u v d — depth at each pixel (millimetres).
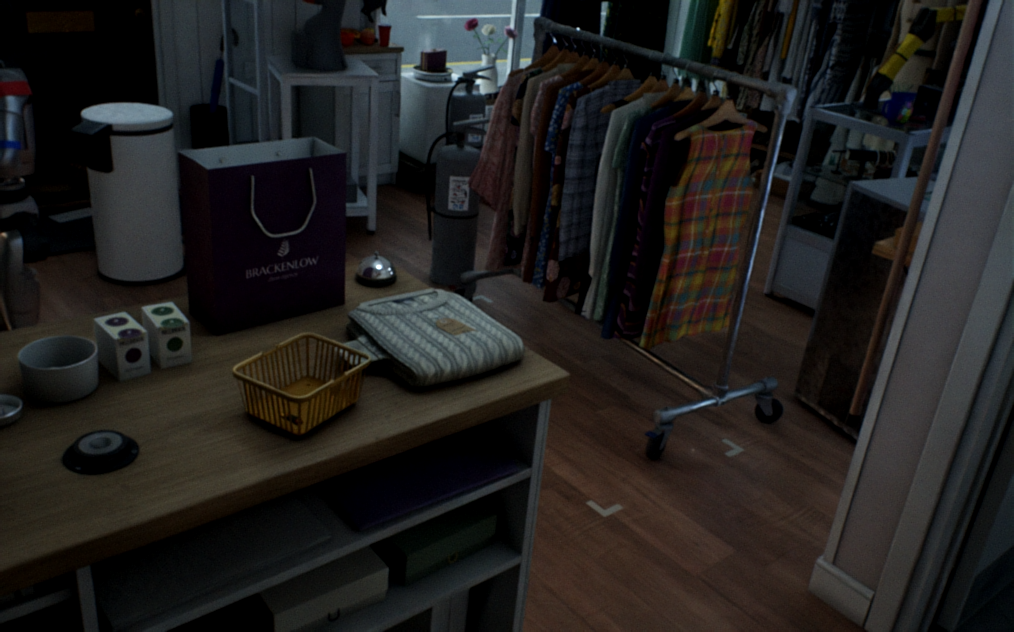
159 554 1383
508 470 1656
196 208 1561
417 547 1654
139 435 1324
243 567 1372
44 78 4469
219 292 1585
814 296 4212
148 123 3683
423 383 1491
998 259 1959
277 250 1629
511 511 1766
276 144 1674
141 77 4749
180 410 1391
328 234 1688
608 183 3146
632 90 3295
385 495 1560
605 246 3260
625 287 3160
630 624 2360
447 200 4045
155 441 1313
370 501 1542
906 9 4691
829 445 3236
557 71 3458
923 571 2266
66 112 4590
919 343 2154
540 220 3536
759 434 3260
